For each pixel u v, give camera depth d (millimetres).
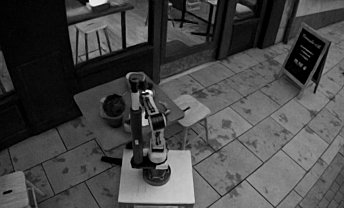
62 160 2241
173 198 1408
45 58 2020
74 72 2317
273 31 3997
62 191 2002
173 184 1477
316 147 2531
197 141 2531
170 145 2475
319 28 5376
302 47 2986
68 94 2418
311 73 2910
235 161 2368
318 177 2232
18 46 1787
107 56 2513
